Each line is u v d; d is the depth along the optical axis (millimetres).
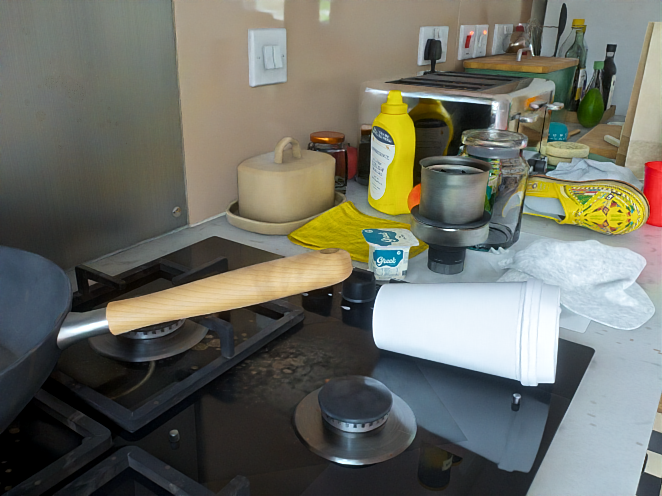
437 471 416
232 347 526
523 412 479
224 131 902
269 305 631
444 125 957
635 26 1852
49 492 392
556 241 753
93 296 648
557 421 469
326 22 1054
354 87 1179
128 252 792
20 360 334
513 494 397
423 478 409
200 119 856
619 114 1951
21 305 479
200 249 785
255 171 855
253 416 468
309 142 1093
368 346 568
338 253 389
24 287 482
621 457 444
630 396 514
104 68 712
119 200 773
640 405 503
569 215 877
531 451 436
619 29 1879
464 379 520
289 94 1013
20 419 459
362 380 474
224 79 878
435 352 512
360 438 440
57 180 694
